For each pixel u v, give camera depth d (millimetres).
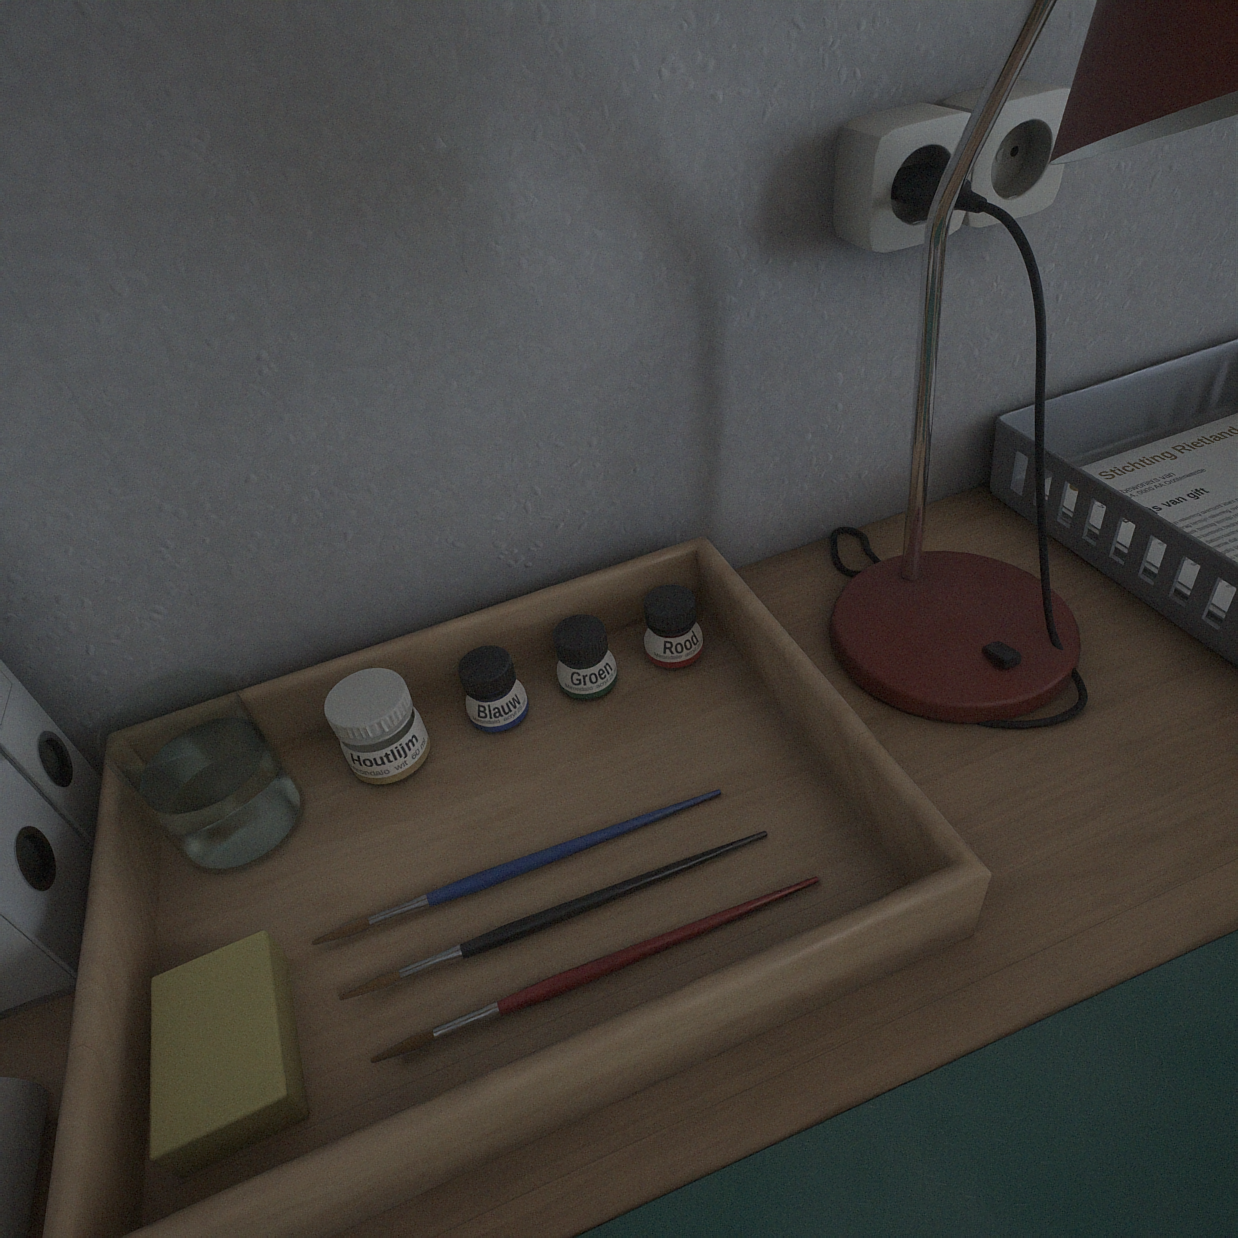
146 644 499
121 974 397
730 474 578
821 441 589
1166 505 599
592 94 410
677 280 482
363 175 396
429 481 501
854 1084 357
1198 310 644
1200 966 373
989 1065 353
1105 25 265
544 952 413
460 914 434
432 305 442
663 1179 340
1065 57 485
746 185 463
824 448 593
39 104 342
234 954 401
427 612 556
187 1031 375
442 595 553
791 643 484
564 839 461
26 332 386
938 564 574
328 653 548
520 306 459
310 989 413
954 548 616
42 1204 361
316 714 532
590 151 425
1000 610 528
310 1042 393
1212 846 418
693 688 534
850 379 566
